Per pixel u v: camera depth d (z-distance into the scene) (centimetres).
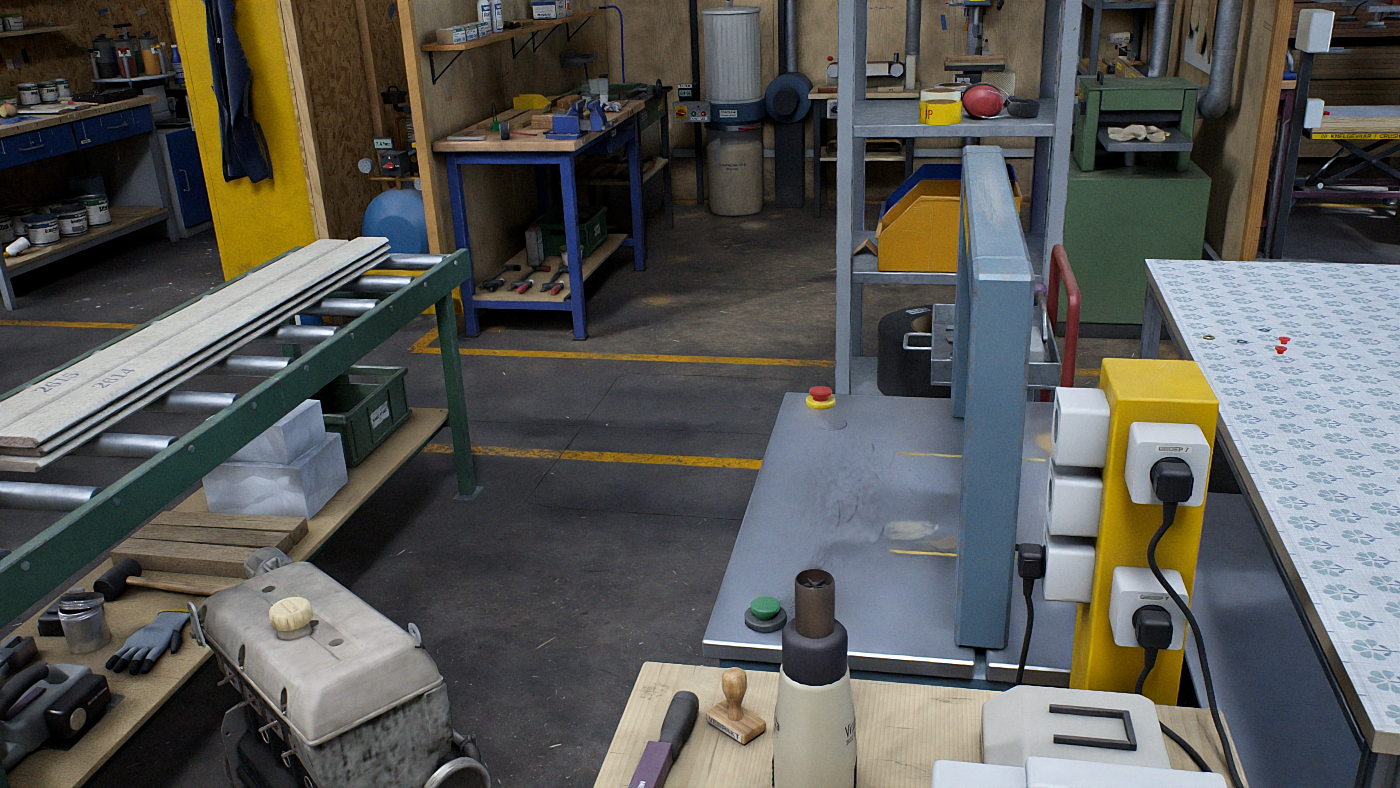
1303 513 168.1
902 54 721.1
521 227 608.7
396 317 317.9
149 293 617.0
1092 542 128.4
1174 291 268.7
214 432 238.2
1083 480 124.0
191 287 625.0
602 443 413.9
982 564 148.3
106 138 656.1
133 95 685.3
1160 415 116.4
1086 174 480.0
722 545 342.2
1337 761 212.8
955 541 180.3
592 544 345.6
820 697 106.2
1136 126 461.1
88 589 273.4
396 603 318.7
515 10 588.0
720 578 324.8
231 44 503.0
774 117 728.1
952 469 203.9
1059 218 281.5
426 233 537.3
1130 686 128.8
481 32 510.8
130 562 273.6
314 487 304.5
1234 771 113.5
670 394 455.4
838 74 278.6
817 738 107.4
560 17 610.2
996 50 709.8
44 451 216.8
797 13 718.0
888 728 123.6
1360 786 130.1
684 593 318.1
